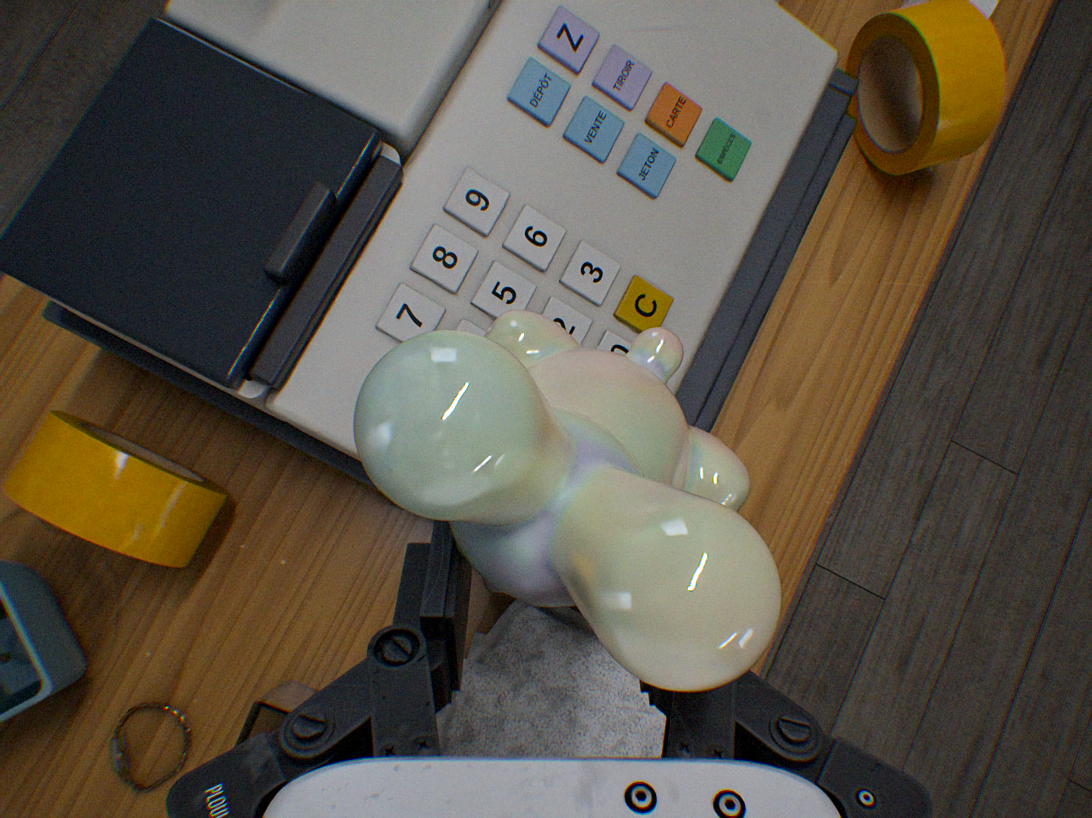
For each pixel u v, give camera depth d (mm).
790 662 1478
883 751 1466
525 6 442
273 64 407
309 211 378
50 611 491
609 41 456
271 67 407
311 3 413
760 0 487
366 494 562
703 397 489
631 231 455
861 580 1513
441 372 125
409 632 170
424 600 173
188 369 404
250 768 153
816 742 158
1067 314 1635
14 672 522
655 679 127
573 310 439
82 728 524
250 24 408
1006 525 1553
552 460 145
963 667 1502
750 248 507
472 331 422
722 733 153
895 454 1558
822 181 534
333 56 409
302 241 377
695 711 156
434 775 138
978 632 1515
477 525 164
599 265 444
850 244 621
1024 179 1676
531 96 437
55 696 525
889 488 1546
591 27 453
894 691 1485
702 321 466
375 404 126
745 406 594
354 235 397
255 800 148
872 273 619
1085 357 1623
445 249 419
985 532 1548
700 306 466
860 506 1536
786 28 492
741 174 478
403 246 417
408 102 408
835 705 1472
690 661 122
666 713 179
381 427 125
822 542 1519
